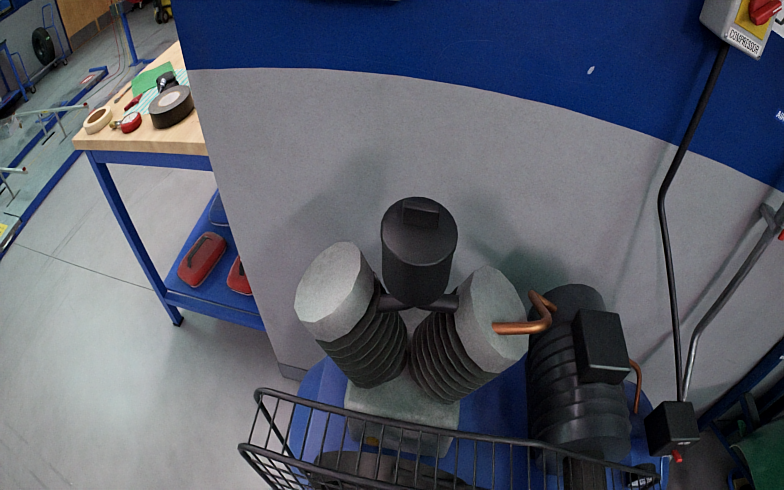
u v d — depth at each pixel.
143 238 1.824
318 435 0.653
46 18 3.625
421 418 0.535
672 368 0.988
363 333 0.496
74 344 1.372
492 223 0.751
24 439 1.039
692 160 0.551
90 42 4.576
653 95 0.502
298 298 0.500
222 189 0.812
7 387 1.153
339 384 0.718
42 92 3.437
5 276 1.558
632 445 0.668
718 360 0.927
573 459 0.515
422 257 0.378
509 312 0.484
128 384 1.306
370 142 0.676
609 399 0.498
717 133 0.502
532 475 0.618
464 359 0.469
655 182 0.604
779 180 0.506
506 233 0.762
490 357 0.443
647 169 0.591
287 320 1.133
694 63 0.444
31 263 1.645
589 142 0.589
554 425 0.524
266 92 0.634
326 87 0.614
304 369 1.336
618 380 0.512
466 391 0.510
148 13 5.168
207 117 0.684
